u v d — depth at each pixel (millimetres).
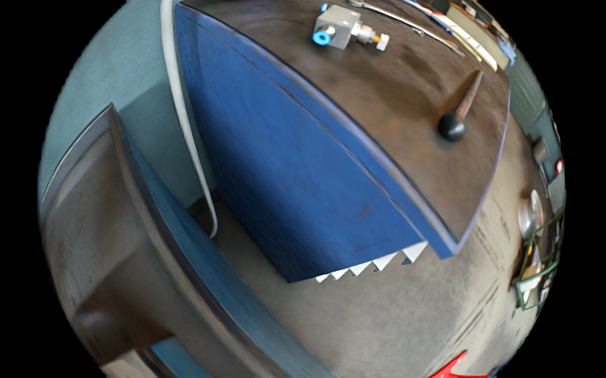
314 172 221
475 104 196
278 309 913
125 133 215
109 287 149
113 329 132
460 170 151
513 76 1604
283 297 935
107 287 148
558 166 1241
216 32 192
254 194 465
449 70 212
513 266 1167
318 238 322
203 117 446
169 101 428
